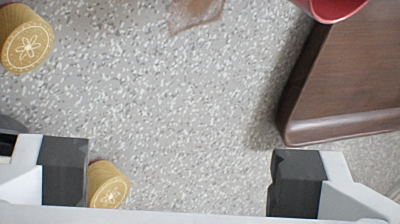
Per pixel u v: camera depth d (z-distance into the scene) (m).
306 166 0.208
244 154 0.856
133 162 0.754
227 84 0.780
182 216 0.167
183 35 0.710
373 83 0.930
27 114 0.647
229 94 0.790
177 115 0.759
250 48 0.774
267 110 0.841
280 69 0.819
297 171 0.206
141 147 0.751
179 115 0.760
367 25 0.864
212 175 0.840
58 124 0.673
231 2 0.726
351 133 0.923
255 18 0.757
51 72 0.641
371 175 1.051
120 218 0.164
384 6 0.865
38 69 0.631
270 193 0.219
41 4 0.602
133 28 0.670
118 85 0.693
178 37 0.707
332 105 0.900
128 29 0.667
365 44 0.879
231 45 0.755
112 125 0.713
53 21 0.617
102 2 0.636
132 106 0.716
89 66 0.662
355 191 0.198
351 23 0.844
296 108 0.861
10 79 0.620
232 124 0.817
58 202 0.202
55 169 0.199
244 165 0.866
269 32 0.780
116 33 0.662
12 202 0.192
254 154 0.867
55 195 0.202
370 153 1.020
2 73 0.612
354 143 0.983
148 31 0.682
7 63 0.575
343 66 0.875
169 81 0.729
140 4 0.662
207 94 0.770
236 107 0.807
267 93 0.826
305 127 0.883
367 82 0.921
